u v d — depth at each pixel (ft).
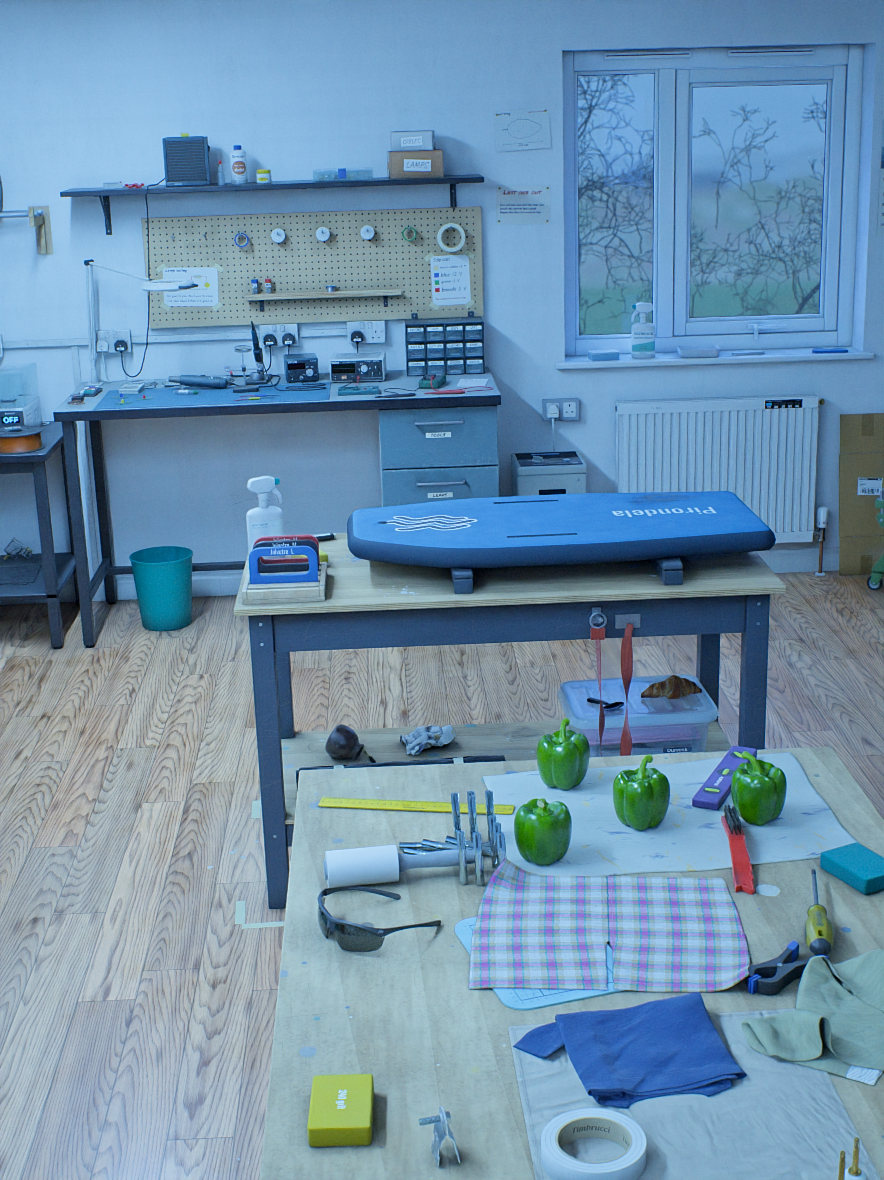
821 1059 6.017
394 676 18.392
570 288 21.115
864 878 7.234
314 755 14.225
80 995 11.972
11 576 20.198
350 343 20.583
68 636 20.130
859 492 21.438
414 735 14.462
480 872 7.430
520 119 19.964
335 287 20.398
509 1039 6.234
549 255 20.490
